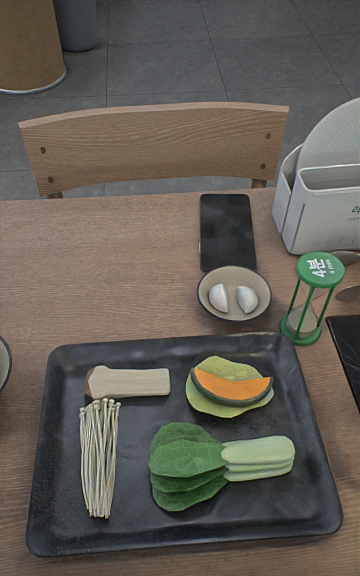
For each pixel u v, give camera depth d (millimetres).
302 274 453
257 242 633
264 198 693
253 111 728
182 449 420
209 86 2426
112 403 456
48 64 2353
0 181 1929
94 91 2404
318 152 592
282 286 582
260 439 421
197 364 502
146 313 557
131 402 474
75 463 436
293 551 395
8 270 605
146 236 644
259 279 562
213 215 657
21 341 533
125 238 642
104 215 673
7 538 404
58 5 2507
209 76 2495
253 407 458
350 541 400
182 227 655
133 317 553
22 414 476
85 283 589
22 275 599
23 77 2329
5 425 469
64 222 664
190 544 378
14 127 2191
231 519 404
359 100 556
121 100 2344
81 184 805
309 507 409
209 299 552
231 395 457
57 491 420
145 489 420
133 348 503
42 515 400
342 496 422
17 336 538
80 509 411
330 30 2843
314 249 607
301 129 2155
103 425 459
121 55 2665
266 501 413
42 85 2392
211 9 3081
